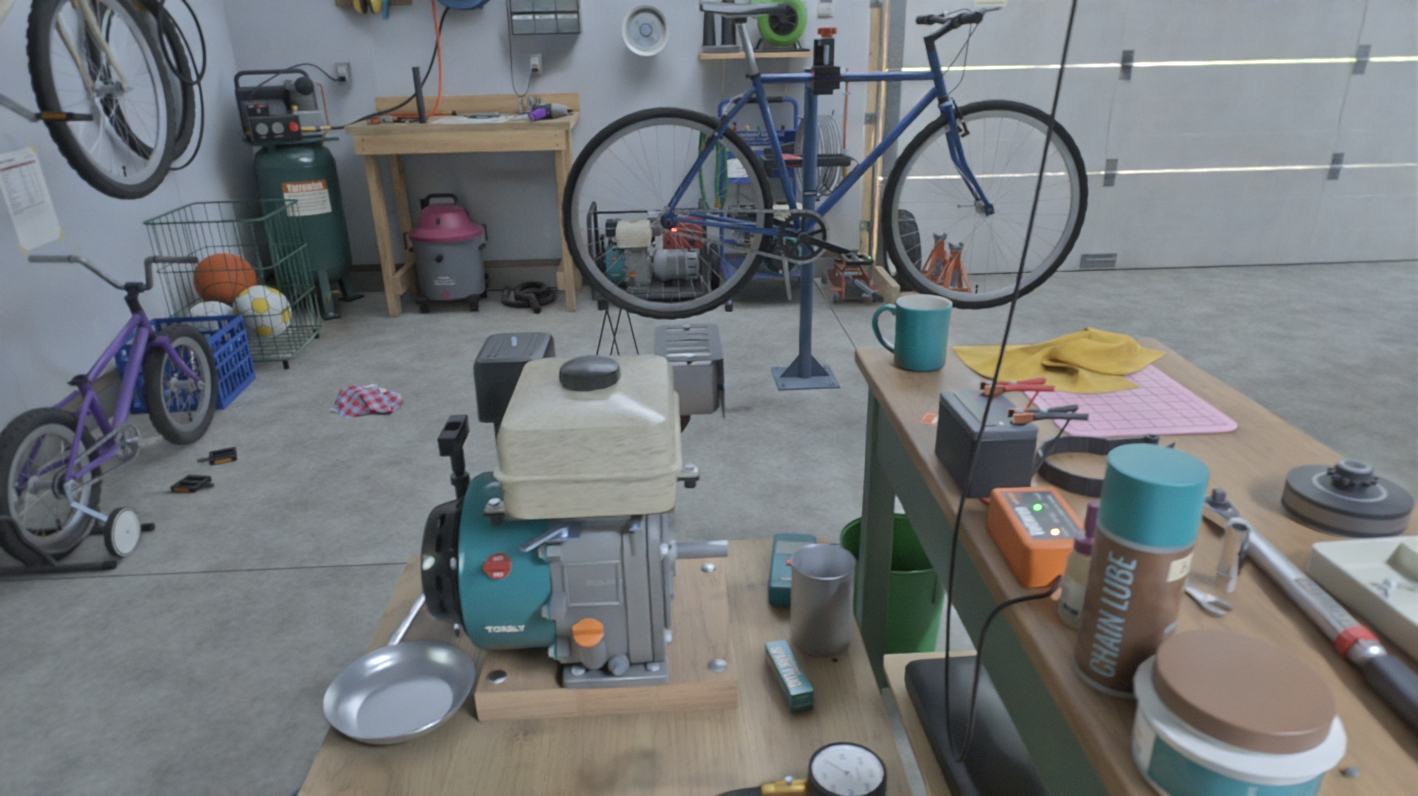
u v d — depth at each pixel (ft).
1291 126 15.388
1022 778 4.124
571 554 2.946
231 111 14.100
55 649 6.644
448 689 3.279
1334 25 14.786
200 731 5.829
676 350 3.458
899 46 14.548
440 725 3.056
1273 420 3.694
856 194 15.609
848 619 3.449
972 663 4.873
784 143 14.832
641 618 3.047
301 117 13.711
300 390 11.434
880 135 15.200
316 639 6.698
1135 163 15.488
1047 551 2.571
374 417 10.581
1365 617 2.447
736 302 14.761
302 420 10.537
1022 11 14.451
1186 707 1.814
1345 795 1.907
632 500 2.756
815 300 14.786
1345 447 9.375
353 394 10.734
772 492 8.692
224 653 6.565
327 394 11.289
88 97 10.594
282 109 13.541
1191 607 2.527
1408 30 14.884
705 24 14.190
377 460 9.506
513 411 2.775
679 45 14.535
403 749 3.052
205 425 10.180
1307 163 15.649
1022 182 15.510
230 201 12.638
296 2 13.999
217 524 8.313
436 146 13.218
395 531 8.137
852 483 8.834
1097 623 2.179
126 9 9.286
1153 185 15.653
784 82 9.213
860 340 12.858
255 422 10.507
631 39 13.970
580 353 12.557
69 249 10.157
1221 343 12.459
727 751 3.017
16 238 9.335
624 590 3.011
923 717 4.628
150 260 8.589
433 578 3.051
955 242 15.849
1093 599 2.180
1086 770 2.328
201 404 10.219
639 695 3.163
